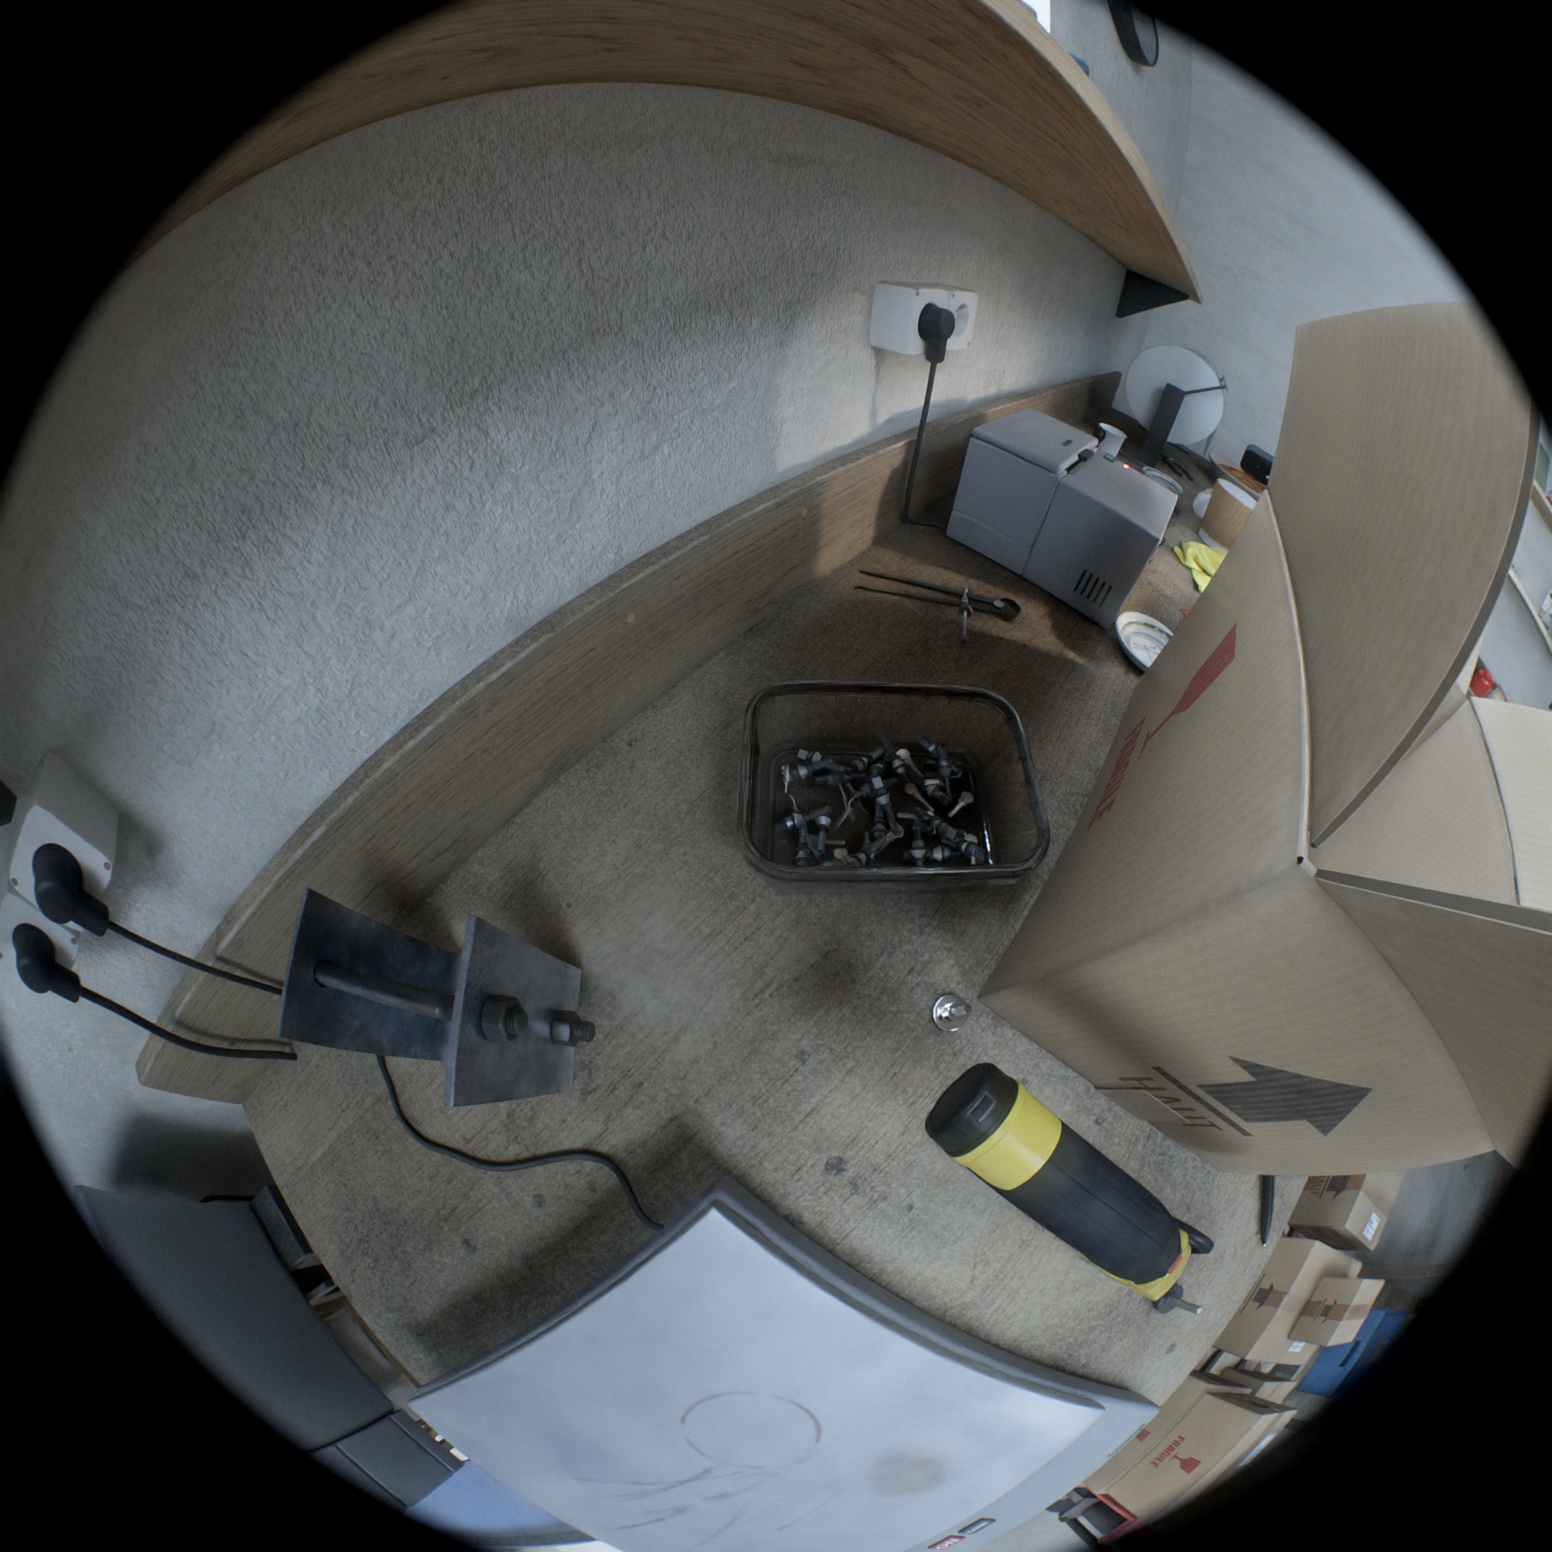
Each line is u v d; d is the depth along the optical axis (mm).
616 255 168
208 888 168
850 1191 222
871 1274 191
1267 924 91
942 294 309
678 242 183
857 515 460
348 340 107
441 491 199
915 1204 215
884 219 247
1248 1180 180
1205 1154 192
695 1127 242
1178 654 301
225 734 155
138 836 112
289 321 76
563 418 226
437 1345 123
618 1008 278
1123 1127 227
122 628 76
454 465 195
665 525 342
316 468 135
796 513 388
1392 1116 57
